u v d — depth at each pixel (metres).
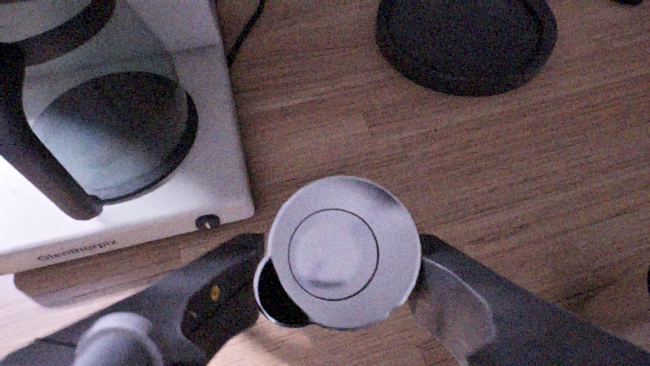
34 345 0.096
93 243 0.313
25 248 0.301
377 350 0.298
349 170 0.377
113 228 0.309
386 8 0.465
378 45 0.457
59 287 0.323
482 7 0.468
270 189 0.367
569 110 0.411
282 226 0.165
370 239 0.237
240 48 0.460
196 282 0.124
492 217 0.352
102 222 0.310
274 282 0.150
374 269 0.234
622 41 0.461
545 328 0.103
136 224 0.311
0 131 0.201
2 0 0.168
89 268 0.330
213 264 0.136
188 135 0.346
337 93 0.425
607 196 0.362
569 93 0.423
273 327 0.306
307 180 0.371
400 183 0.369
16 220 0.312
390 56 0.435
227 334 0.139
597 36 0.466
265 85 0.431
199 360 0.091
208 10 0.376
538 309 0.111
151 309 0.110
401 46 0.438
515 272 0.327
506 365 0.090
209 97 0.373
